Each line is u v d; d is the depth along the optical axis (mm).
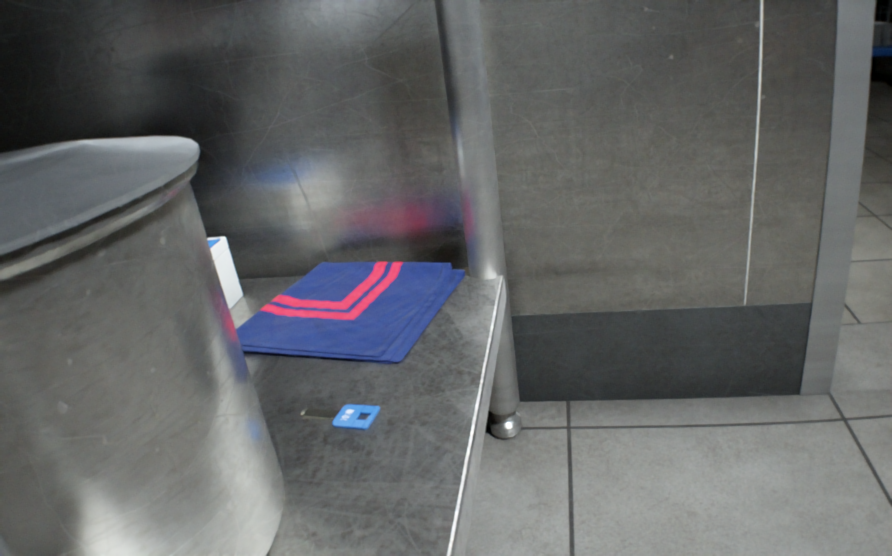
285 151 642
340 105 615
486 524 580
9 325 193
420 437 394
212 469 274
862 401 671
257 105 624
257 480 311
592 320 687
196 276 270
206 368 272
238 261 705
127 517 237
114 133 654
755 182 602
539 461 649
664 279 656
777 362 684
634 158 605
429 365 470
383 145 627
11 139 670
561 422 703
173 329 252
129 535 239
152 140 295
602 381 720
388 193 649
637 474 617
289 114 624
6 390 197
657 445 652
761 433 649
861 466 583
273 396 456
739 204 613
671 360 697
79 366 214
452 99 534
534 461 650
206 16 590
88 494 224
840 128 567
